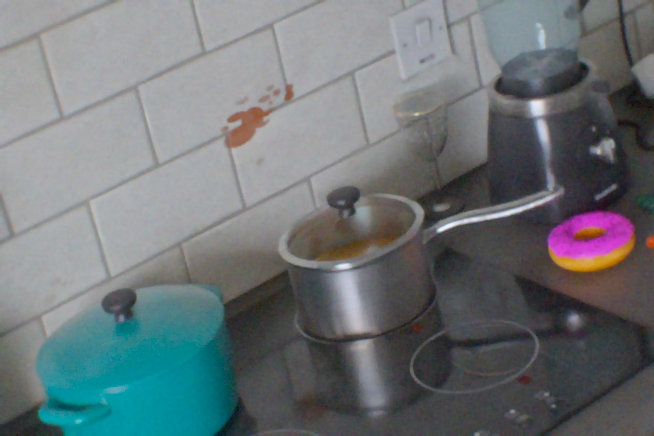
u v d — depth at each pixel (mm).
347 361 1781
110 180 1863
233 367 1731
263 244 2008
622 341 1677
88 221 1858
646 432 1575
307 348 1831
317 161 2029
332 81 2018
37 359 1724
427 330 1801
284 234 1884
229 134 1942
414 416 1645
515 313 1787
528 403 1614
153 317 1703
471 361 1716
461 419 1618
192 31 1884
